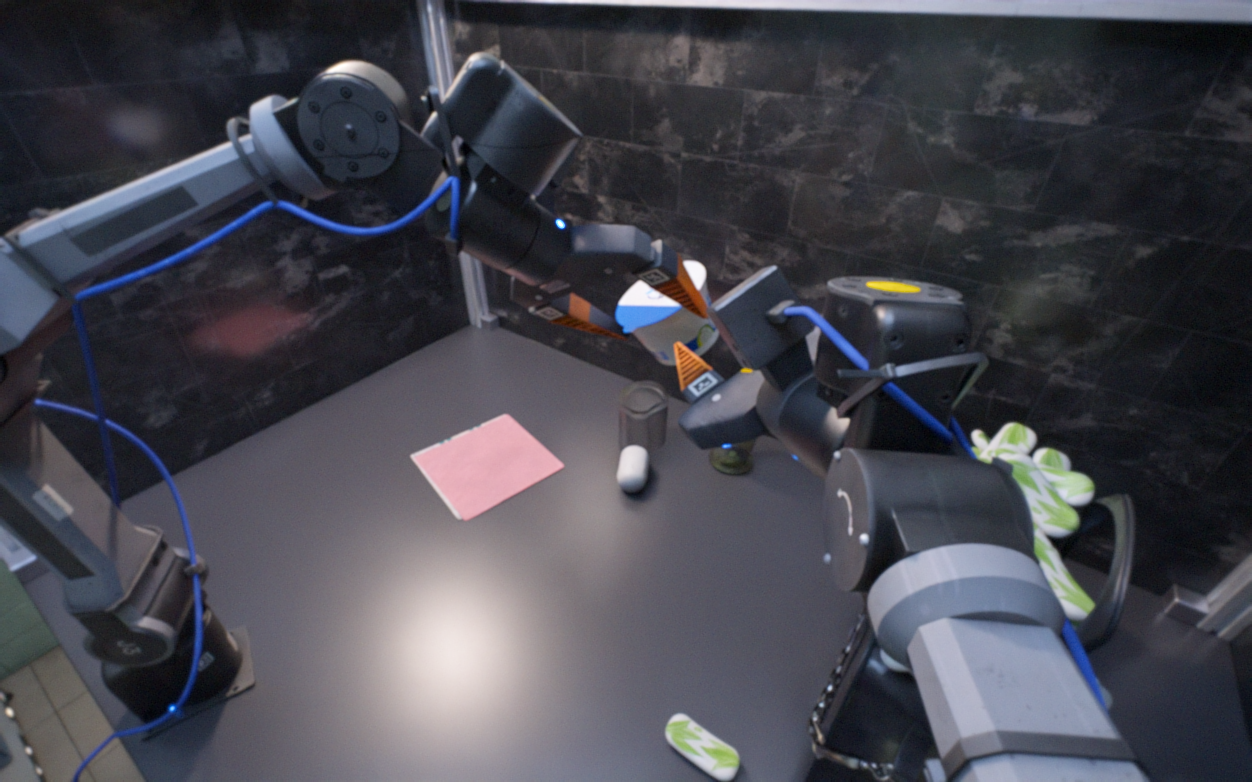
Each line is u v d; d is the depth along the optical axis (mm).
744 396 356
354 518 747
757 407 343
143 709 521
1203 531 612
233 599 645
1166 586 660
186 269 733
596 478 816
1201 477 589
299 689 563
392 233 963
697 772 509
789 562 700
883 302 233
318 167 316
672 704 557
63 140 600
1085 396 616
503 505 770
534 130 320
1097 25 479
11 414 374
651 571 686
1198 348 541
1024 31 507
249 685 562
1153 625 637
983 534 186
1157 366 566
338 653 595
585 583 670
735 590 666
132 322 705
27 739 1278
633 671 584
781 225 723
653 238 849
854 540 205
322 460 838
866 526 195
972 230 603
